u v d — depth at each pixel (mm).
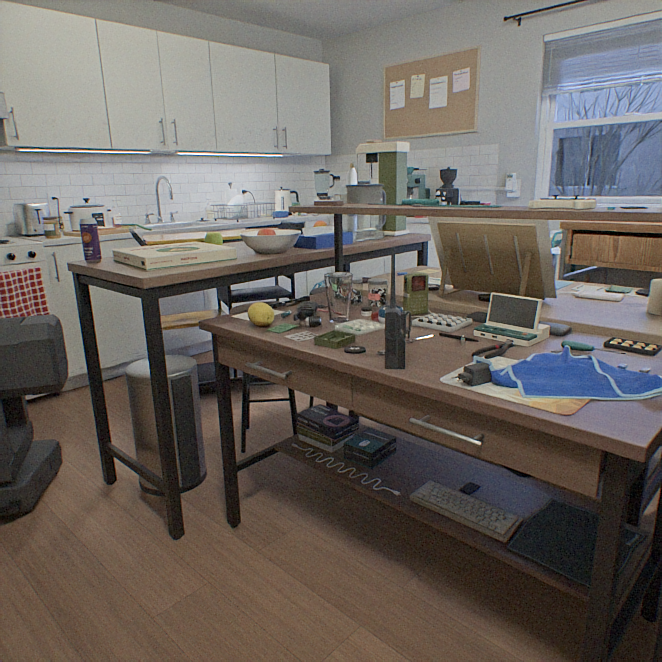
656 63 3213
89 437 2609
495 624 1454
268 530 1873
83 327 2003
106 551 1788
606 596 969
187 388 2022
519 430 1014
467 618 1476
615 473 912
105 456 2145
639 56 3267
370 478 1720
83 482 2211
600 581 971
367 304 1871
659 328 1416
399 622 1469
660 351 1295
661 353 1280
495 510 1510
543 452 989
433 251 3827
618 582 1255
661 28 3172
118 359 3352
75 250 3054
